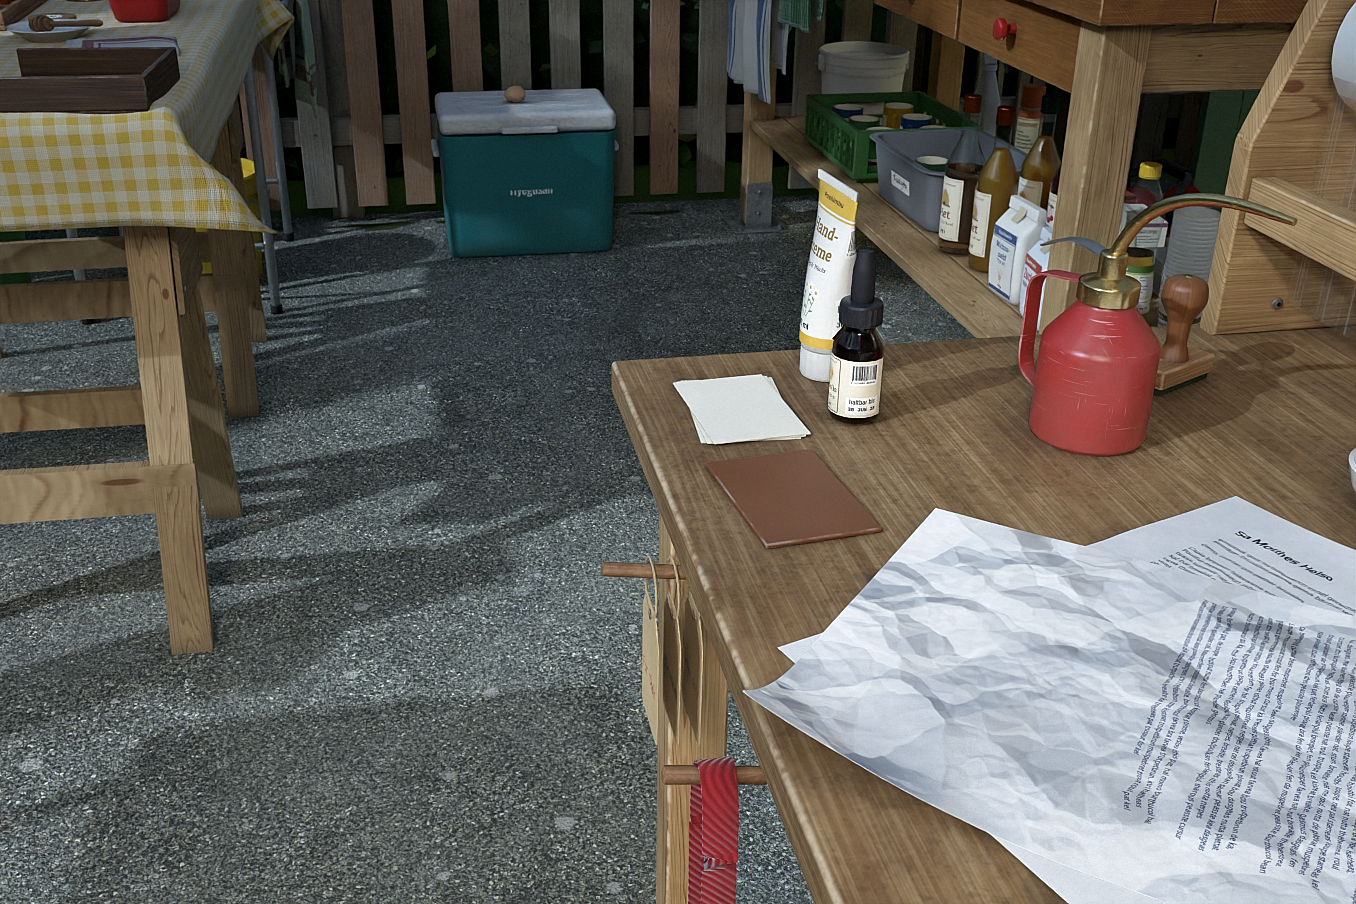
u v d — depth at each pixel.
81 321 3.119
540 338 3.066
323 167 3.727
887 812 0.483
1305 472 0.726
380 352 2.978
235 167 2.756
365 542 2.245
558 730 1.812
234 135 2.565
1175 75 1.905
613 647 1.985
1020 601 0.605
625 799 1.692
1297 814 0.482
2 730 1.795
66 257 2.806
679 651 0.736
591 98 3.582
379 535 2.266
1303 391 0.823
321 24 3.625
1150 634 0.584
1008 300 2.425
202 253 2.864
